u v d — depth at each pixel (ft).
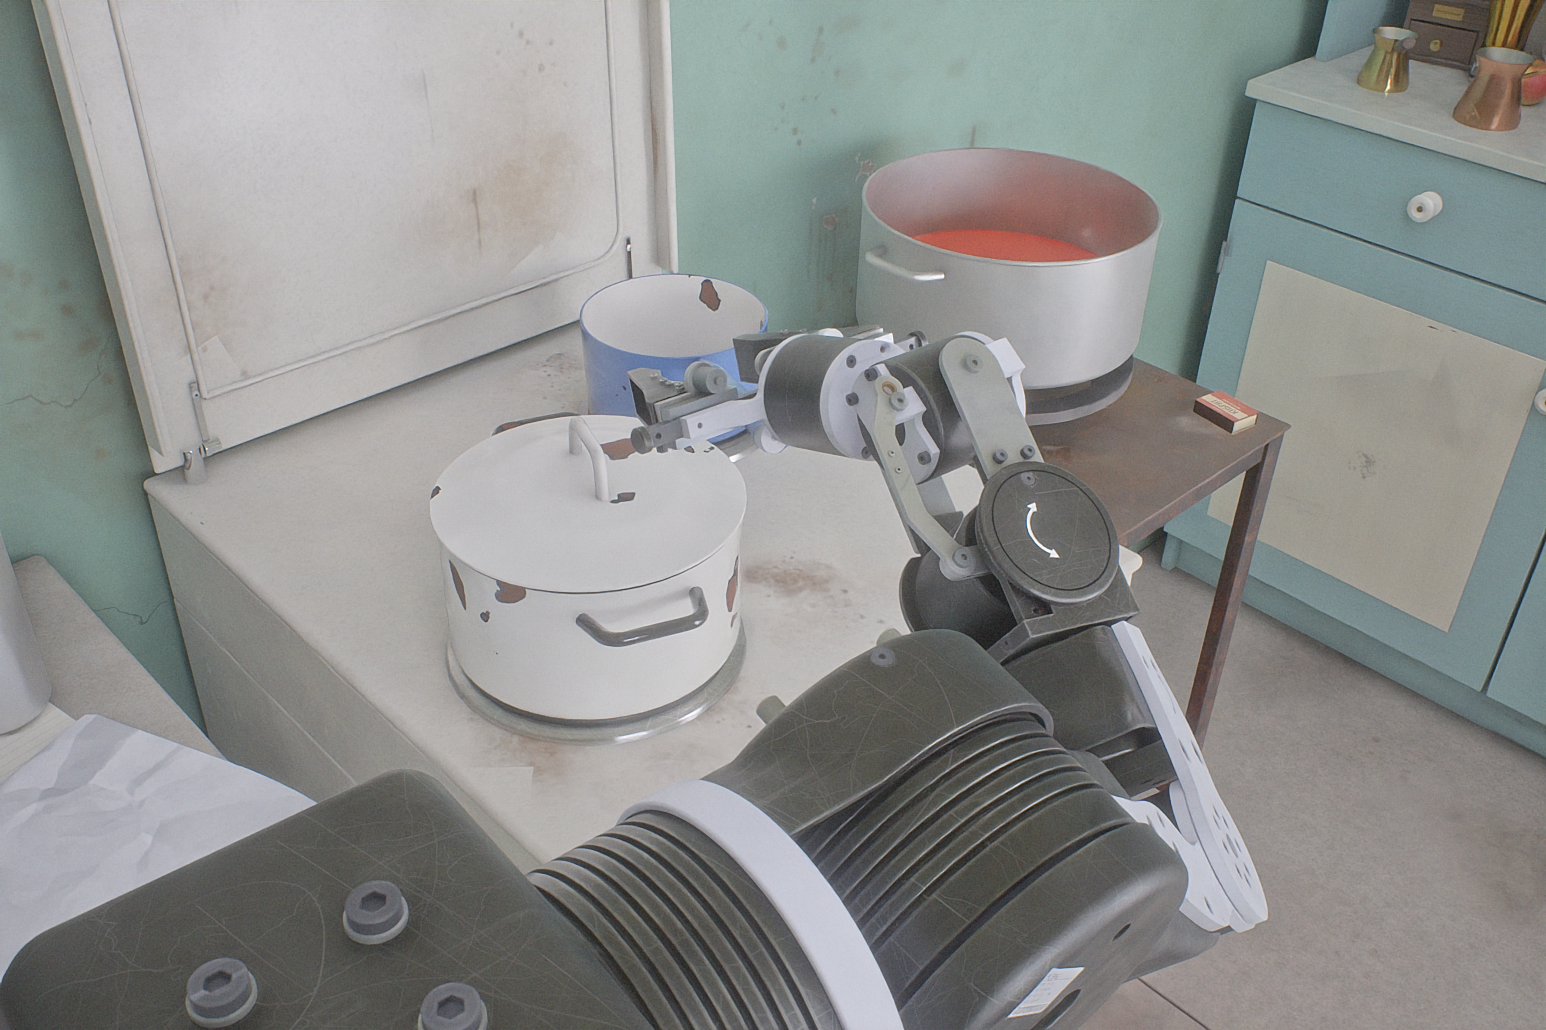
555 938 0.917
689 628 2.740
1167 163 6.714
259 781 3.011
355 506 3.630
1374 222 6.491
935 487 2.197
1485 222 6.138
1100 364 4.462
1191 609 7.911
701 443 3.175
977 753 1.156
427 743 2.947
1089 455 4.797
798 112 4.890
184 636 3.978
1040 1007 1.117
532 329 4.268
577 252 4.271
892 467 1.938
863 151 5.204
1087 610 1.898
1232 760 6.949
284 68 3.436
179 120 3.313
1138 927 1.167
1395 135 6.246
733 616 3.069
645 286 4.043
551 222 4.162
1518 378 6.276
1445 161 6.164
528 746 2.945
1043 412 4.482
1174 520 7.943
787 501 3.705
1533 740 7.020
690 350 4.165
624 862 1.066
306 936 0.908
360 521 3.577
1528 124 6.251
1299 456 7.213
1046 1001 1.117
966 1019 1.047
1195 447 4.859
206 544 3.501
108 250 3.251
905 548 3.550
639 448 2.249
